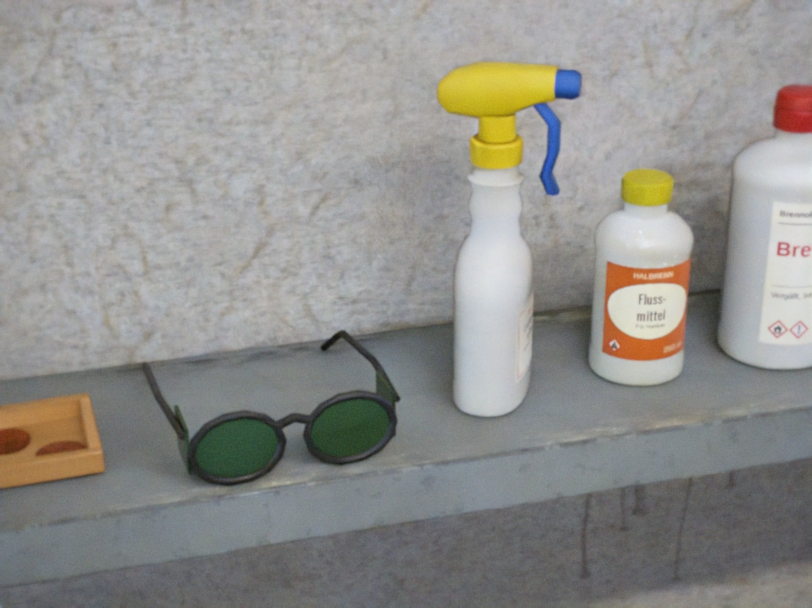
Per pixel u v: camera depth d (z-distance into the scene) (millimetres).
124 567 771
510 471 815
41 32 846
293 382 919
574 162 977
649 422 869
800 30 983
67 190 888
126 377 927
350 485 789
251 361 946
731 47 973
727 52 974
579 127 967
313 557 1050
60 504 790
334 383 917
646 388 908
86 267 912
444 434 857
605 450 827
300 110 908
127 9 854
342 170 933
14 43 844
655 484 1109
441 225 968
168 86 879
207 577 1032
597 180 987
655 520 1124
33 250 898
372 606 1083
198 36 872
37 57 851
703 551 1150
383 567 1071
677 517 1129
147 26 861
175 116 888
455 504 814
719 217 1026
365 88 914
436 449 842
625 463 835
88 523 754
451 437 854
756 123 1003
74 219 897
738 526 1150
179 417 799
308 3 882
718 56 974
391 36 905
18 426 862
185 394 905
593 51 947
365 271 967
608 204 997
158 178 901
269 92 898
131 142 887
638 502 1112
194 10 865
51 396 904
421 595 1091
